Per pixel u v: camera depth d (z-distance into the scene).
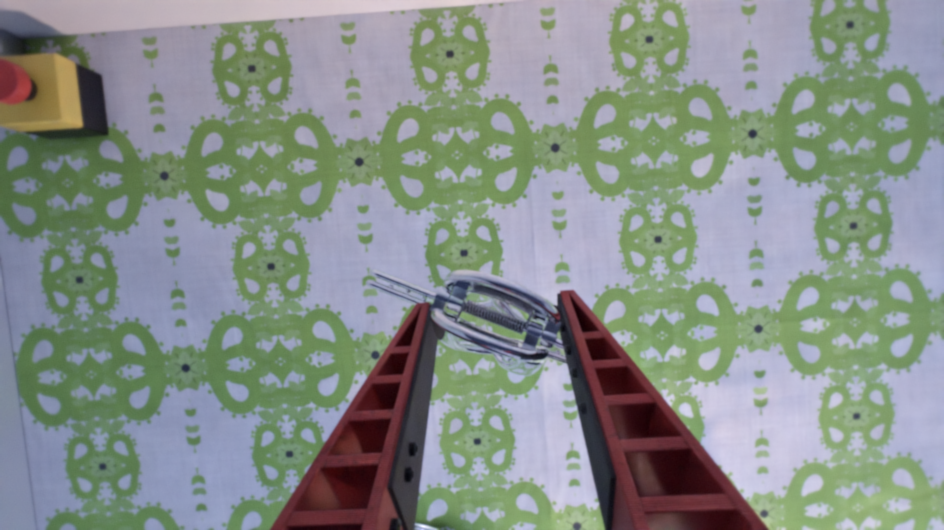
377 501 0.072
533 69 0.465
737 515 0.063
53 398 0.488
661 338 0.482
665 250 0.476
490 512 0.495
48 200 0.475
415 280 0.479
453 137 0.469
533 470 0.491
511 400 0.487
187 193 0.474
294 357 0.484
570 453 0.490
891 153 0.469
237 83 0.466
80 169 0.473
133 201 0.474
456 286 0.114
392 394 0.101
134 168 0.472
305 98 0.467
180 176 0.473
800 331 0.481
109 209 0.475
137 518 0.496
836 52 0.463
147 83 0.467
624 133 0.468
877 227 0.474
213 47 0.464
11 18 0.427
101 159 0.472
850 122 0.467
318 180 0.472
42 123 0.418
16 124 0.418
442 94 0.467
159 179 0.473
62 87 0.418
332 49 0.464
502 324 0.112
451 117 0.468
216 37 0.464
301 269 0.478
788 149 0.469
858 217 0.473
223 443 0.491
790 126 0.468
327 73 0.466
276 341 0.483
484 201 0.473
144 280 0.480
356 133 0.469
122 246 0.477
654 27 0.462
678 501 0.065
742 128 0.468
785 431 0.488
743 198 0.472
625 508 0.067
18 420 0.485
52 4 0.410
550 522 0.495
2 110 0.416
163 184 0.473
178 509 0.495
